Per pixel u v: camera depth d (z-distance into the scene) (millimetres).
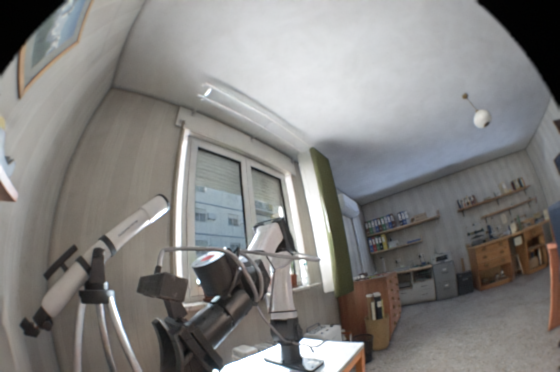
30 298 285
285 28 721
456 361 821
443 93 1025
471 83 688
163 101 1166
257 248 414
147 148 1036
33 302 303
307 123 1769
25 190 237
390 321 1833
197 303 1034
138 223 615
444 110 1260
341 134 1957
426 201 3296
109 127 820
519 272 1433
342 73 1118
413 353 1293
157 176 1070
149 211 661
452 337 1199
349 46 835
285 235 531
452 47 432
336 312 2291
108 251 490
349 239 3225
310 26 696
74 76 253
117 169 866
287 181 2312
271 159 2025
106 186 806
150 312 868
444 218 2984
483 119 782
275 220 523
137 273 872
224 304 262
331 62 1016
